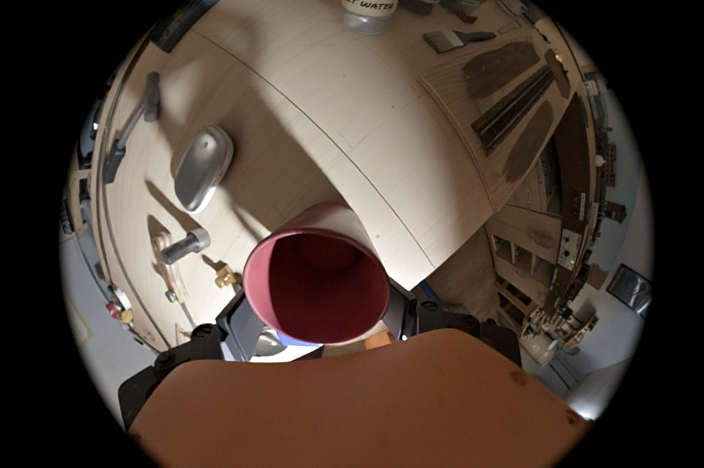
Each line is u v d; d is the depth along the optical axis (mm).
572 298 509
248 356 53
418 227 165
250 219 143
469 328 51
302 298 116
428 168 140
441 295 1678
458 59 75
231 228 143
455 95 97
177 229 130
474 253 1492
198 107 78
